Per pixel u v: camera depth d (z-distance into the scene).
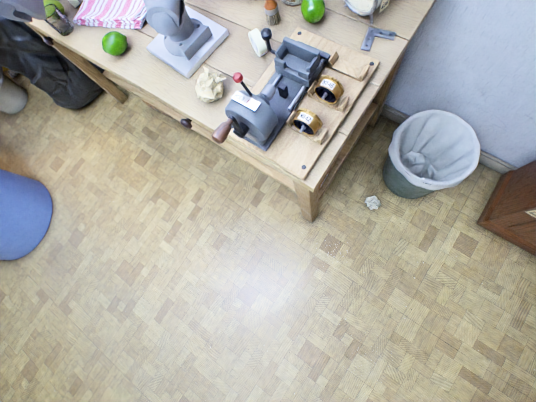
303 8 0.622
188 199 1.416
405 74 1.058
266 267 1.271
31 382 1.315
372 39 0.615
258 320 1.221
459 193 1.215
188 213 1.398
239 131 0.499
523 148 1.022
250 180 1.387
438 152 1.163
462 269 1.141
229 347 1.213
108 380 1.260
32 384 1.312
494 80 0.861
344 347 1.141
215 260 1.317
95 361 1.291
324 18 0.655
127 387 1.239
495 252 1.136
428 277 1.154
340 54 0.605
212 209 1.382
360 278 1.196
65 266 1.437
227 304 1.259
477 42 0.792
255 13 0.692
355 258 1.219
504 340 1.057
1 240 1.309
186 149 1.490
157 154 1.512
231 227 1.344
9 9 0.604
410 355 1.096
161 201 1.438
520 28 0.694
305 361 1.152
